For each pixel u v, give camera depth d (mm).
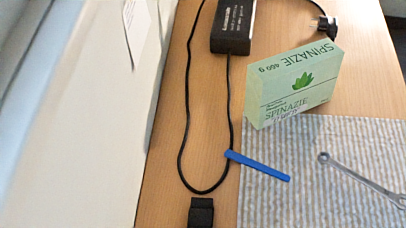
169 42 899
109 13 460
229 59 833
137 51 594
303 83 705
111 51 481
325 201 667
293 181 688
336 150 722
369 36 902
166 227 647
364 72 837
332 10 954
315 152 720
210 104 786
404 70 2140
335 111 777
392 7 2220
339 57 700
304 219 650
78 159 397
